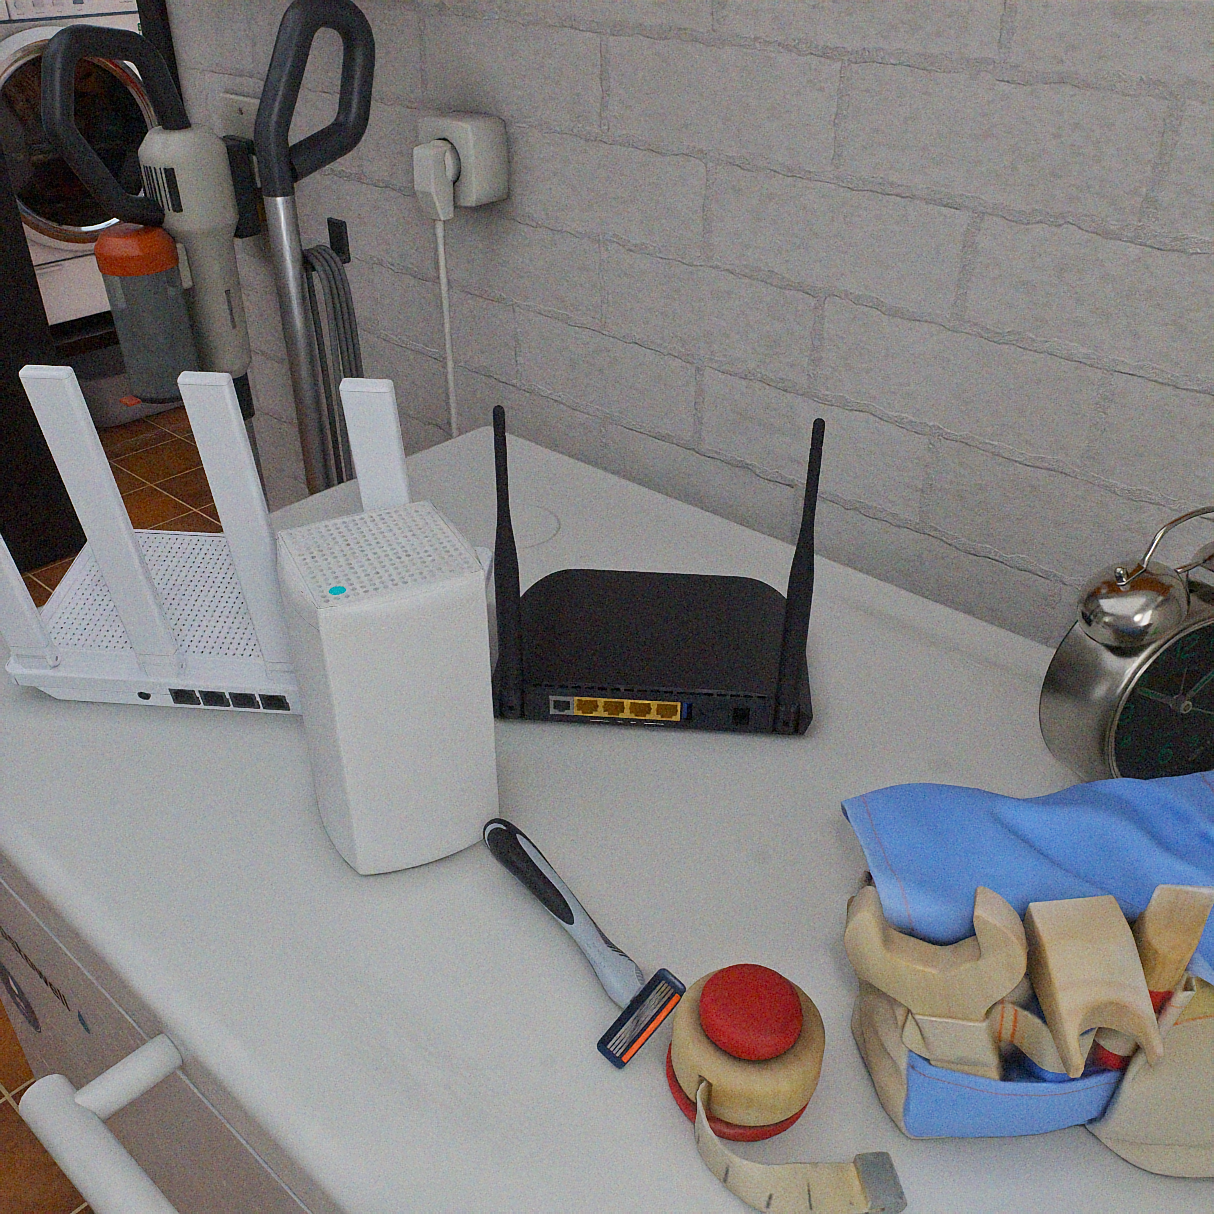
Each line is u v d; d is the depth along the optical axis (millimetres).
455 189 1032
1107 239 721
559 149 989
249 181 1261
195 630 691
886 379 867
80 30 1093
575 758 642
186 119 1201
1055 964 371
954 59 738
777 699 646
